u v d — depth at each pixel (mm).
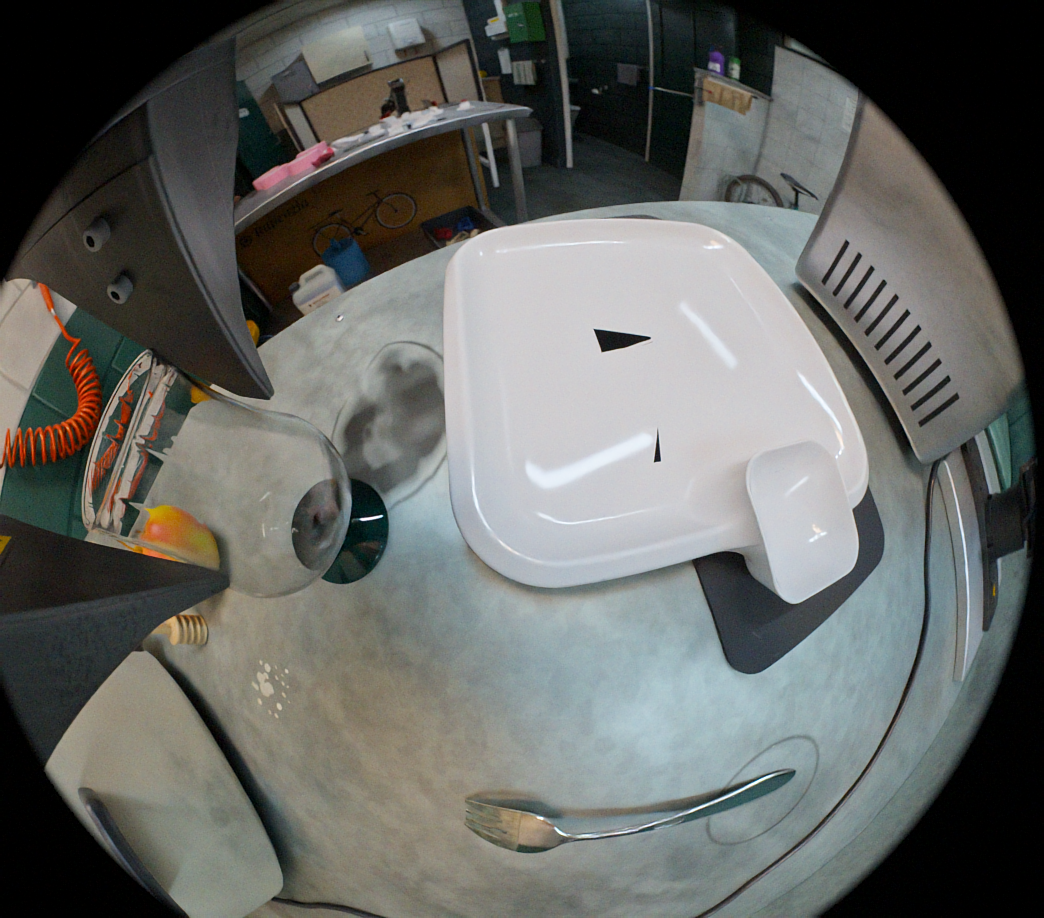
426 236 1292
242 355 52
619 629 118
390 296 193
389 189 1123
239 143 849
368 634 130
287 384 184
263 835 77
